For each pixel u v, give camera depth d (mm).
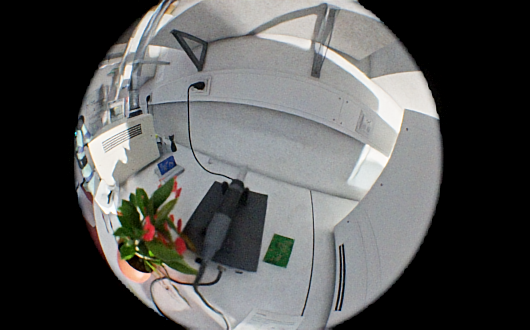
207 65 352
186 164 485
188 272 82
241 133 472
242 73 285
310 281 130
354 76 211
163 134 682
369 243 97
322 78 271
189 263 141
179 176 402
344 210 372
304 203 406
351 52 143
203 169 484
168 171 380
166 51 307
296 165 462
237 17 121
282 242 248
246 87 306
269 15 109
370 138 238
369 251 81
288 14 91
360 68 177
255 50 282
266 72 268
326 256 196
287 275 158
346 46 129
